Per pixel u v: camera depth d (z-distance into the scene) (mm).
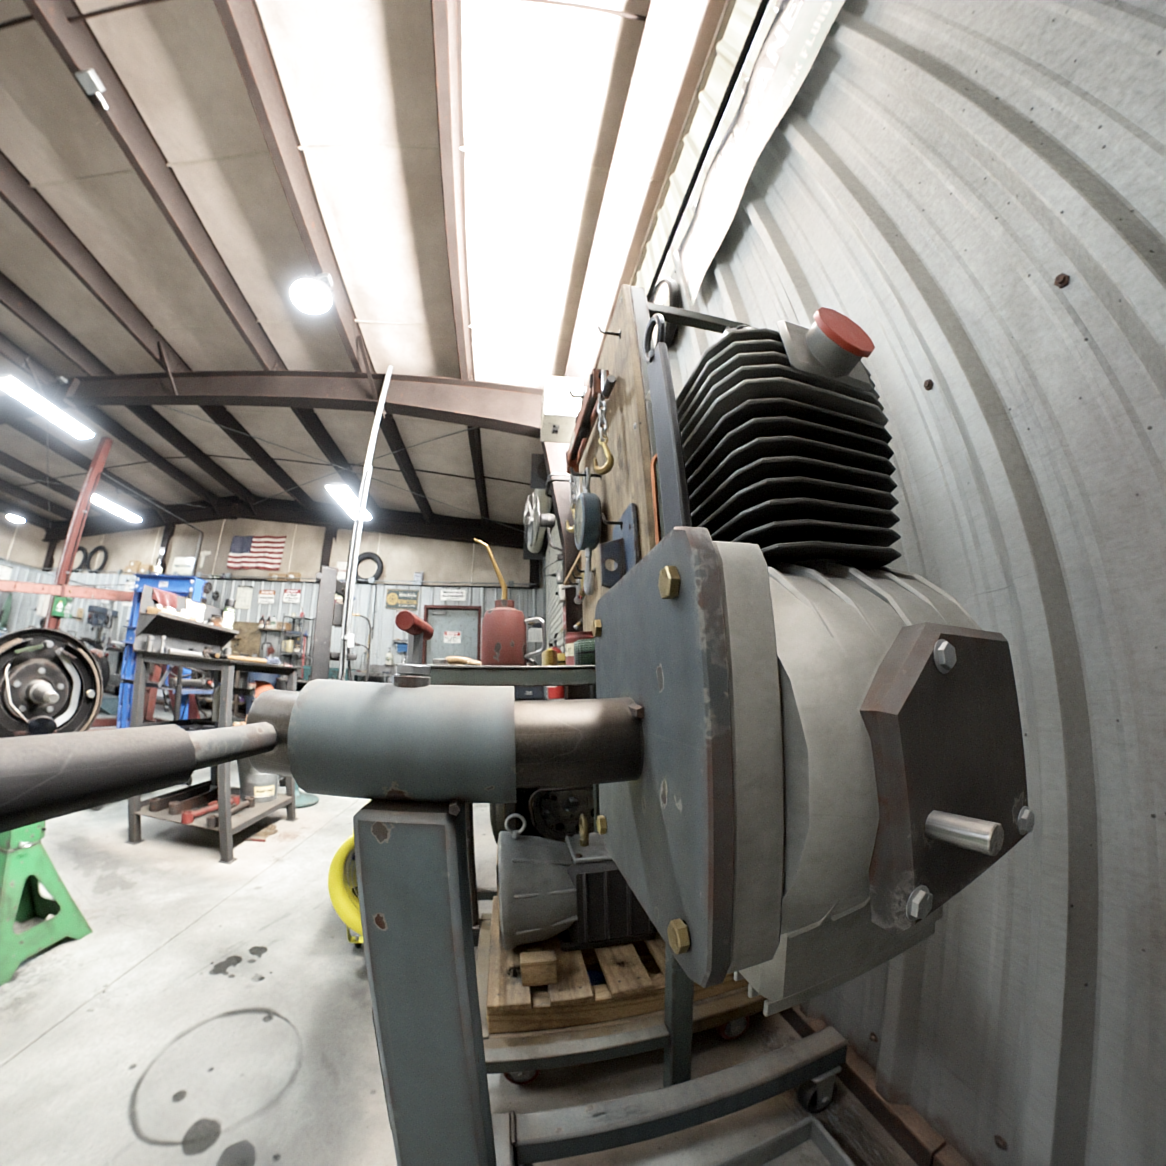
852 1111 326
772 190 760
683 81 1303
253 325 2758
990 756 137
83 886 655
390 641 6443
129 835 990
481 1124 134
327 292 2163
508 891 652
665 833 182
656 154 1711
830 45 449
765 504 236
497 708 215
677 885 161
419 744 194
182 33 800
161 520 6021
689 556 174
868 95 422
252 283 2380
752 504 266
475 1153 123
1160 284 158
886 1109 296
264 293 2498
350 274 2487
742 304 971
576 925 680
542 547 6730
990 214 308
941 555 469
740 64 674
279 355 3259
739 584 175
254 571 6378
